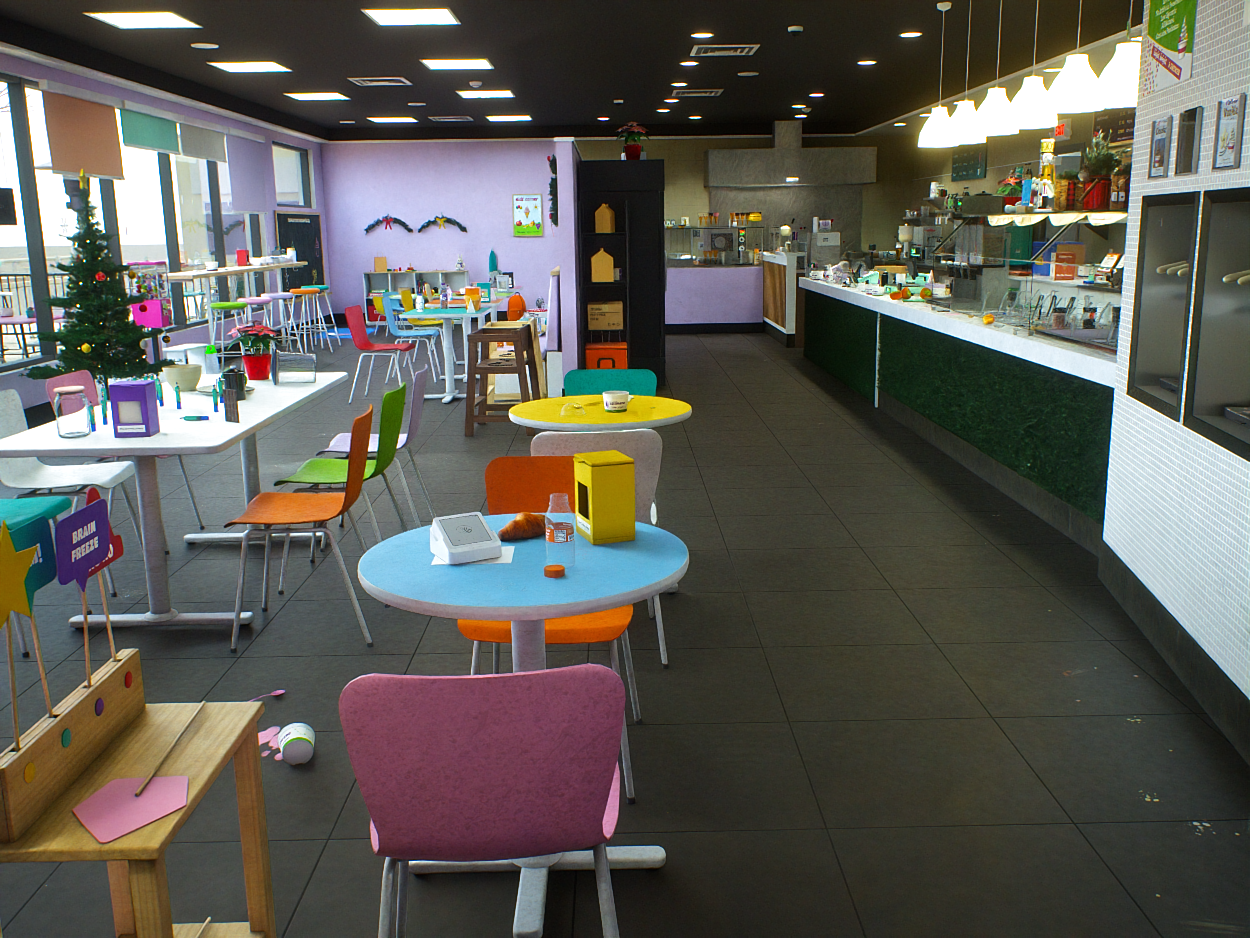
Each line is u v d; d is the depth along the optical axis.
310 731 3.121
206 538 5.256
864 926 2.339
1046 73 10.154
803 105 14.543
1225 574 3.214
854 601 4.348
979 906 2.401
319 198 16.947
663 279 9.776
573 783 1.710
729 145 17.134
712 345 13.664
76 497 5.096
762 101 13.997
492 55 9.945
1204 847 2.614
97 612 4.351
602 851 1.854
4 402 4.650
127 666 1.893
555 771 1.694
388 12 7.891
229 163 12.826
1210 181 3.399
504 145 17.081
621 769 3.031
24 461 4.701
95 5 7.514
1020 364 5.713
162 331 8.431
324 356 13.096
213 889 2.505
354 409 9.189
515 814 1.715
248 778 1.966
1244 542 3.078
